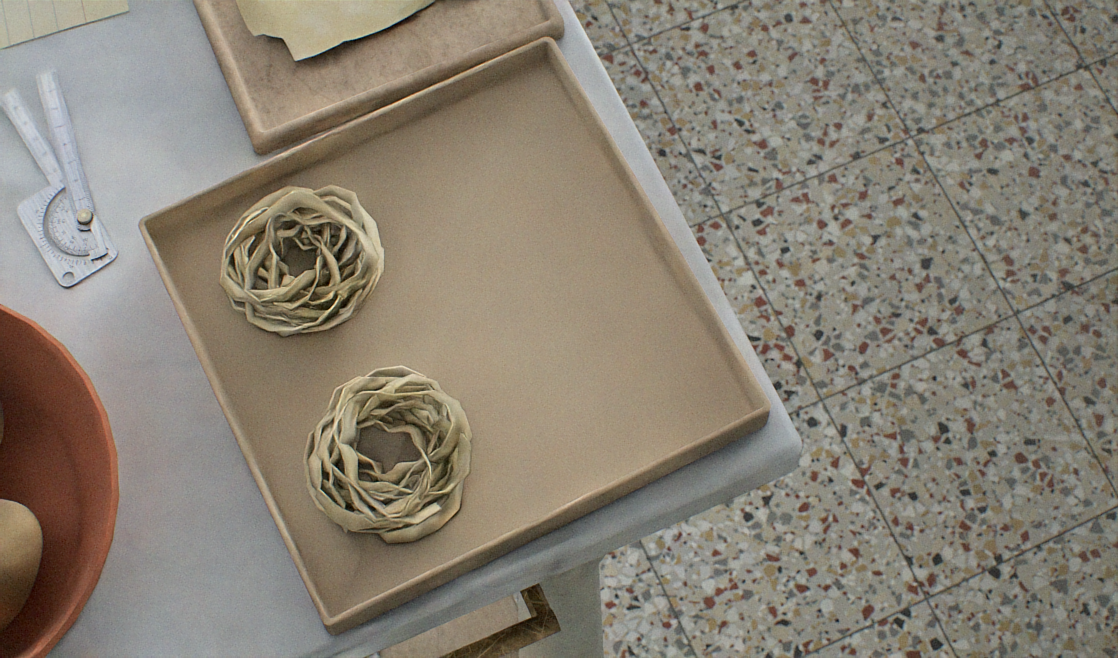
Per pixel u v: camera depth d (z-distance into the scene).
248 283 0.801
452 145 0.854
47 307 0.827
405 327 0.819
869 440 1.694
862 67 1.849
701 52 1.857
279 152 0.857
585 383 0.808
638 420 0.801
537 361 0.812
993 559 1.648
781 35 1.864
